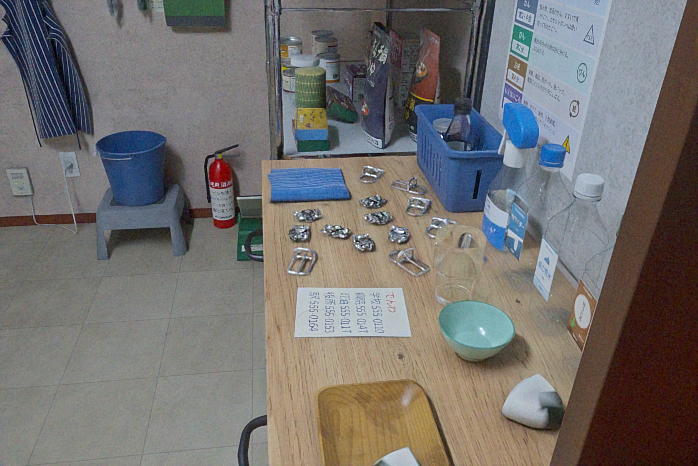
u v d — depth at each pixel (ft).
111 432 5.500
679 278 0.692
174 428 5.558
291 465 1.845
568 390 2.157
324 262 2.875
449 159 3.202
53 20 7.255
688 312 0.723
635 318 0.716
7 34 7.389
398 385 2.084
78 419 5.627
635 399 0.793
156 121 8.349
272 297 2.615
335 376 2.192
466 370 2.236
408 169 3.890
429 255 2.954
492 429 1.989
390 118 4.328
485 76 3.791
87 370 6.204
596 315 0.775
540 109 3.054
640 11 2.213
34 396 5.869
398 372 2.218
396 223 3.238
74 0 7.430
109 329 6.794
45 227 8.814
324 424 1.928
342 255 2.935
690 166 0.615
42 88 7.611
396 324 2.466
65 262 7.997
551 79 2.922
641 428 0.827
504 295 2.669
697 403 0.816
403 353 2.312
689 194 0.633
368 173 3.819
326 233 3.078
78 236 8.606
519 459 1.885
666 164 0.624
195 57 7.983
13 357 6.351
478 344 2.309
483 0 3.757
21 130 8.150
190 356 6.428
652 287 0.694
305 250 2.839
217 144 8.646
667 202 0.634
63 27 7.569
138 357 6.395
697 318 0.731
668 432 0.840
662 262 0.676
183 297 7.365
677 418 0.827
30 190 8.501
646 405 0.803
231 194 8.697
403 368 2.238
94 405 5.784
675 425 0.834
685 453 0.872
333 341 2.365
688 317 0.728
